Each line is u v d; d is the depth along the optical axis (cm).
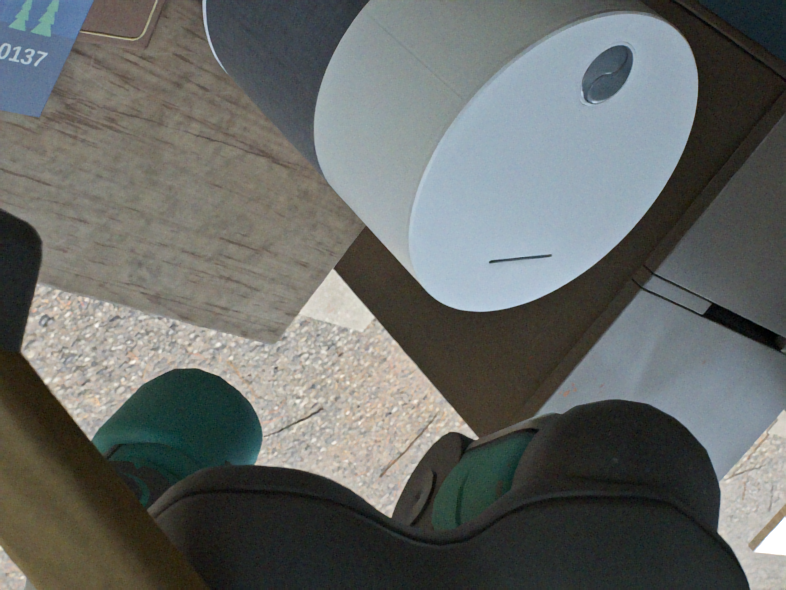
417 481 18.9
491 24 36.7
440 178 37.2
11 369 11.1
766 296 62.4
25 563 11.6
